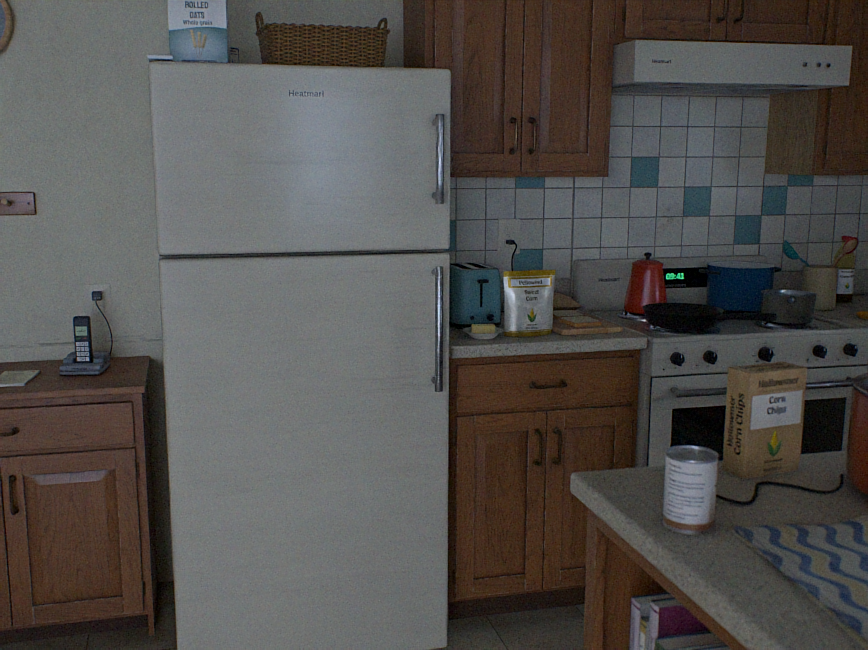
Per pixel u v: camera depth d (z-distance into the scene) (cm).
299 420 257.9
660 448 296.5
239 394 252.7
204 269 244.7
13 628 284.3
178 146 237.8
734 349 297.0
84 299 310.1
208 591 260.3
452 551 294.1
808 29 319.9
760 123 356.9
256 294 249.0
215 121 238.8
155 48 302.2
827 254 374.0
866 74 328.3
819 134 330.2
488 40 294.7
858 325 312.2
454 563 294.5
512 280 288.9
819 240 372.0
